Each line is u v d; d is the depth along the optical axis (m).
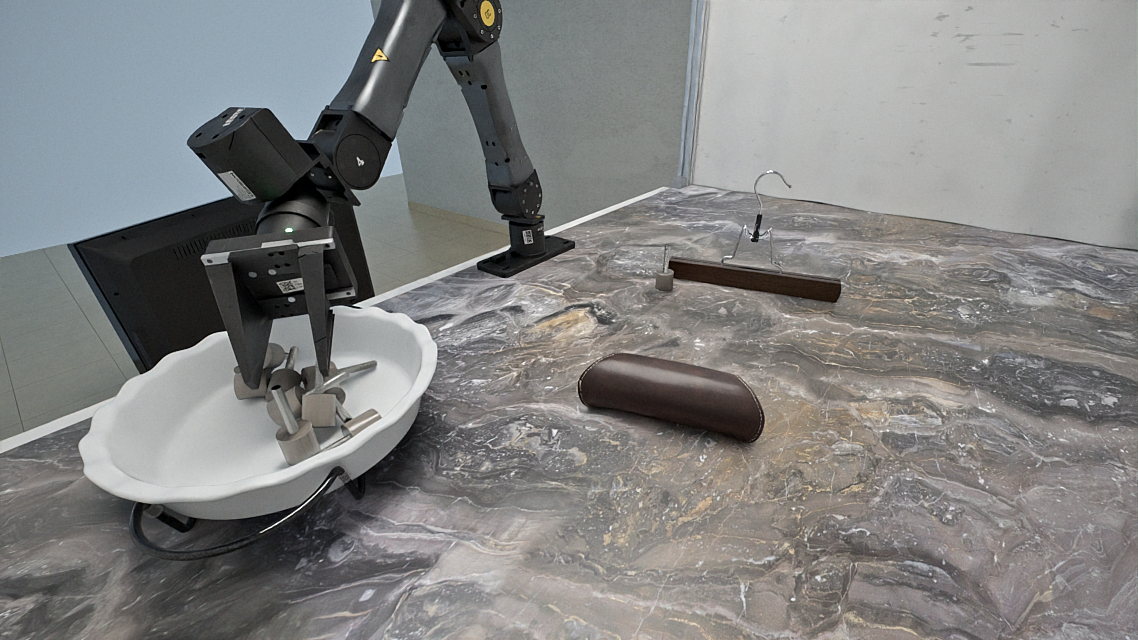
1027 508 0.358
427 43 0.524
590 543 0.342
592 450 0.424
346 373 0.422
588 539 0.345
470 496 0.381
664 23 2.025
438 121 3.217
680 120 2.152
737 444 0.426
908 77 0.922
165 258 1.293
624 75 2.236
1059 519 0.349
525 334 0.607
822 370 0.524
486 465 0.411
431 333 0.614
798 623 0.290
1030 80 0.821
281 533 0.354
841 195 1.085
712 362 0.542
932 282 0.719
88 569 0.330
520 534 0.350
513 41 2.561
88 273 1.169
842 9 0.954
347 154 0.477
